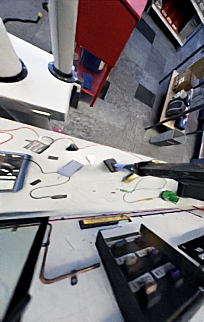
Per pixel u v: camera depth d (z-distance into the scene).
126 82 1.525
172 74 1.610
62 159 0.317
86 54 0.891
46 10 1.033
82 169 0.346
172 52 2.118
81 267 0.164
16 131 0.266
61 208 0.314
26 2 0.961
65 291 0.130
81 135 1.193
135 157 0.462
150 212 0.457
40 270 0.149
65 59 0.246
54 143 0.307
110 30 0.535
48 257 0.172
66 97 0.303
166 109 1.500
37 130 0.287
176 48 2.193
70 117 1.137
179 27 2.000
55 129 1.023
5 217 0.254
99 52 0.644
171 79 1.583
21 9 0.943
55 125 1.065
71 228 0.260
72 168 0.283
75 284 0.139
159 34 1.918
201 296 0.120
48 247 0.192
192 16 1.754
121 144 1.467
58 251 0.187
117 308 0.121
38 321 0.103
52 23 0.187
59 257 0.175
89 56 0.897
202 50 2.732
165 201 0.564
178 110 1.364
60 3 0.160
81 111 1.197
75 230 0.254
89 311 0.115
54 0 0.158
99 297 0.129
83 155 0.349
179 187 0.608
